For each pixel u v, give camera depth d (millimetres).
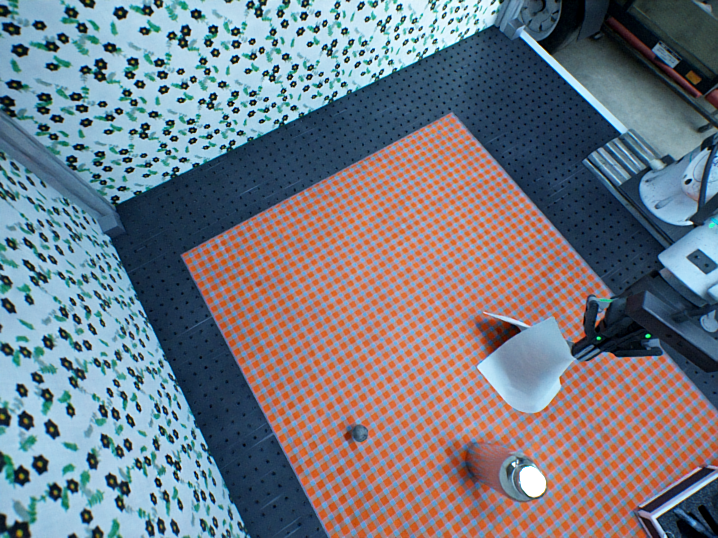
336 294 855
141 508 450
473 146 1005
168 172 920
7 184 577
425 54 1096
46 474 350
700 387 810
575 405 789
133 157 826
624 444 767
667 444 769
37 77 597
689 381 813
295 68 872
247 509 709
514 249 906
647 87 2163
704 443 772
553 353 631
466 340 829
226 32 709
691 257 463
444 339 828
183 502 545
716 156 501
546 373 677
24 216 571
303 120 1018
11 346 398
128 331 693
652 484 743
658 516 683
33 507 319
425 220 926
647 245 922
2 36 532
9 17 519
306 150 985
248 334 819
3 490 303
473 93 1068
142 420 565
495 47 1130
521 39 1145
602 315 857
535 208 946
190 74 739
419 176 968
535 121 1040
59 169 707
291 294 852
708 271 448
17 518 301
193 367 793
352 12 830
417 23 972
